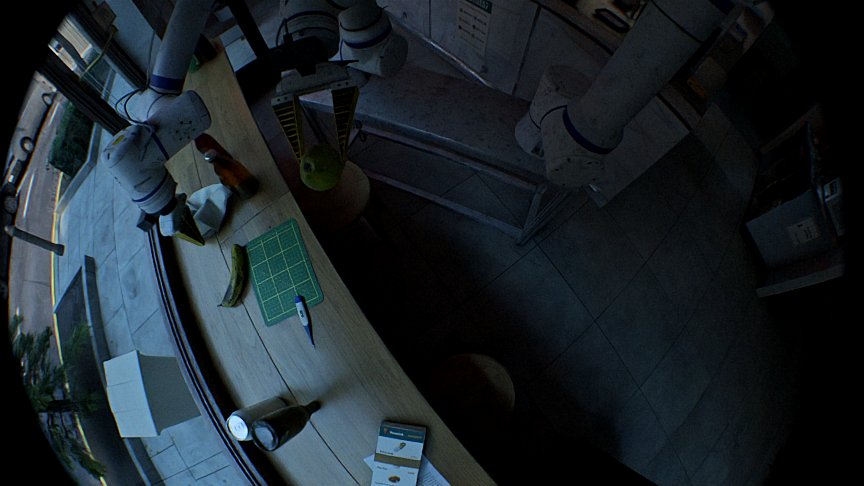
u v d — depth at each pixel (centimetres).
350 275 150.4
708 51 68.0
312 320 63.0
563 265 148.7
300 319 63.1
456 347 138.4
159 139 35.9
